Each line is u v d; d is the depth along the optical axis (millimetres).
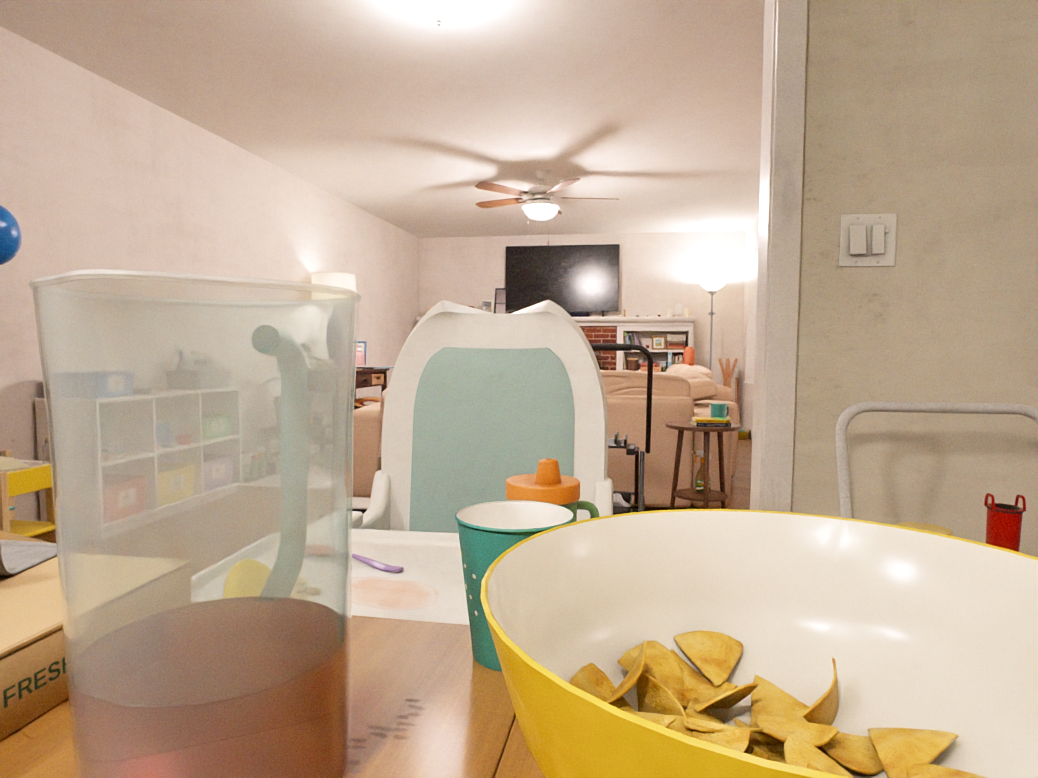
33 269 3251
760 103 3969
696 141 4705
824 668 367
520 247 8459
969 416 1443
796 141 1458
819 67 1449
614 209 6992
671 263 8315
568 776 214
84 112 3525
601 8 2883
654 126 4400
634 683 324
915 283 1445
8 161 3104
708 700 335
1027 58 1376
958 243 1424
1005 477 1439
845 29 1434
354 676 404
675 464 3519
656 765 178
